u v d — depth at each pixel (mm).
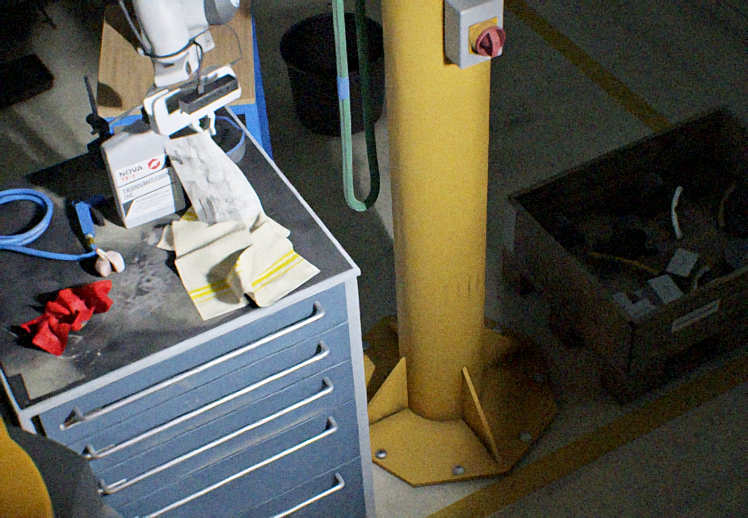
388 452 3406
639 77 4548
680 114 4388
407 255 3050
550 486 3327
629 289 3618
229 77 2441
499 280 3867
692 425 3443
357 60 4528
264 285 2507
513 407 3493
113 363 2387
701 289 3340
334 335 2634
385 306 3814
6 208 2715
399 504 3311
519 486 3331
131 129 2521
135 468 2580
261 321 2490
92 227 2629
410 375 3387
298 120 4471
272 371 2606
